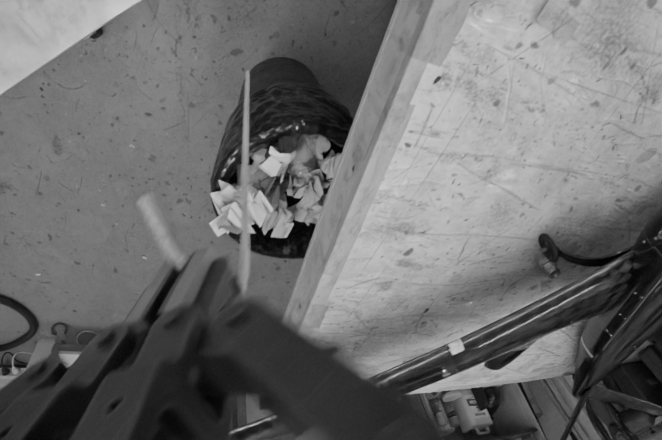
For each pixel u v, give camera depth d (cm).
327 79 127.2
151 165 134.3
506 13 41.0
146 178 137.3
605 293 61.3
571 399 239.8
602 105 52.4
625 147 59.2
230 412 8.3
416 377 65.2
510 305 85.1
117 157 129.1
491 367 103.4
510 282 78.6
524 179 59.4
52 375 8.0
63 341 173.2
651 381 211.1
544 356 112.4
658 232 49.2
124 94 115.5
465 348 62.3
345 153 61.2
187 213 151.7
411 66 43.5
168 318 8.3
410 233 62.2
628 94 51.9
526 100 49.6
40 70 104.3
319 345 6.3
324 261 64.4
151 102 119.4
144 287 174.1
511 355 99.2
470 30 41.8
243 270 17.6
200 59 114.0
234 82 121.4
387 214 58.5
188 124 127.4
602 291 60.5
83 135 120.9
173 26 105.7
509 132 52.6
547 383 247.6
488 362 102.4
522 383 259.5
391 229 60.8
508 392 239.0
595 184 63.8
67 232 144.9
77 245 150.2
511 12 41.0
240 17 108.3
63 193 133.2
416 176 54.7
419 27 41.5
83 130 119.7
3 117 110.5
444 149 52.5
